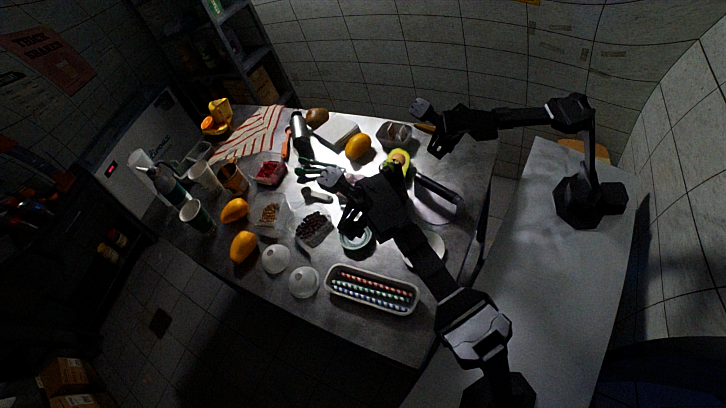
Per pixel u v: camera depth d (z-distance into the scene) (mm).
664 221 761
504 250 928
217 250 1065
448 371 777
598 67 1046
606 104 1157
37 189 1800
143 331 1979
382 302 809
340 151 1176
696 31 823
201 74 1967
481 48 1329
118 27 2053
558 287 809
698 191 658
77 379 1578
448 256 848
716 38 777
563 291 797
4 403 1298
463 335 465
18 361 1468
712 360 547
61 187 1775
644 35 868
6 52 1623
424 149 1080
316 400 1490
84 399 1486
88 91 2009
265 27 1788
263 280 952
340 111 2182
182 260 2268
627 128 1172
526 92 1393
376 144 1150
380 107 1981
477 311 488
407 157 1030
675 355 606
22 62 1667
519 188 1031
